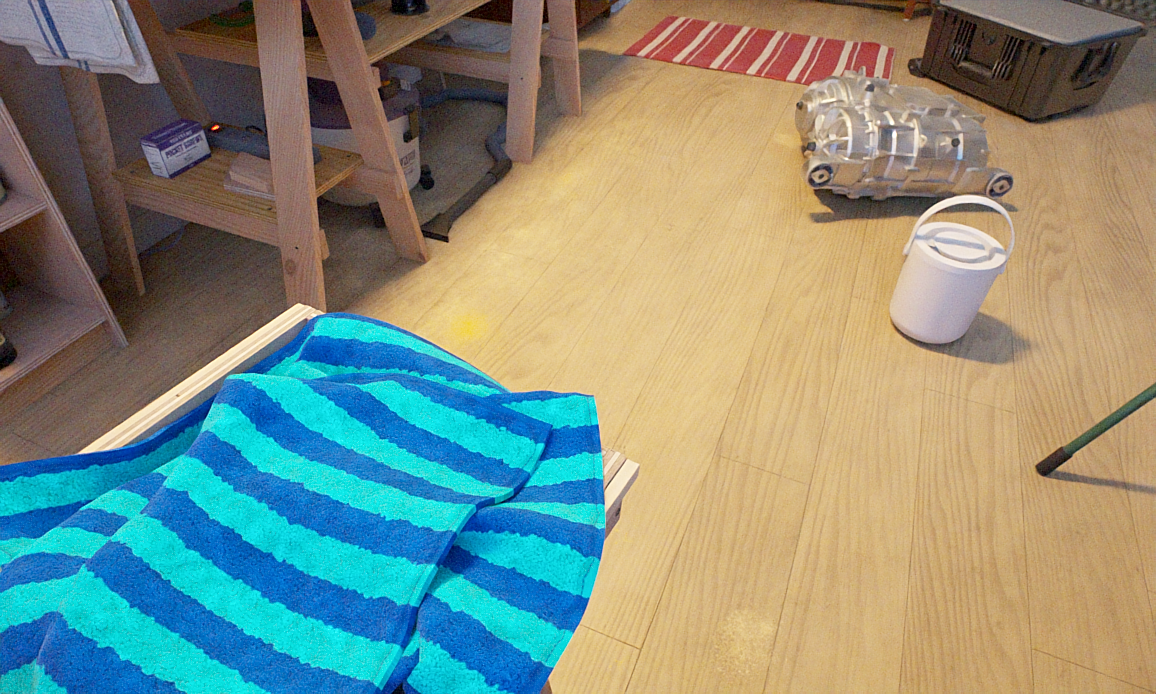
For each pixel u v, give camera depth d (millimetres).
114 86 1634
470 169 2163
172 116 1797
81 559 359
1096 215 1999
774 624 1064
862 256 1823
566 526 364
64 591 335
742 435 1353
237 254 1805
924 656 1026
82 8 934
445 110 2502
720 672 1008
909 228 1931
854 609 1082
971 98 2653
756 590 1107
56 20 970
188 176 1497
